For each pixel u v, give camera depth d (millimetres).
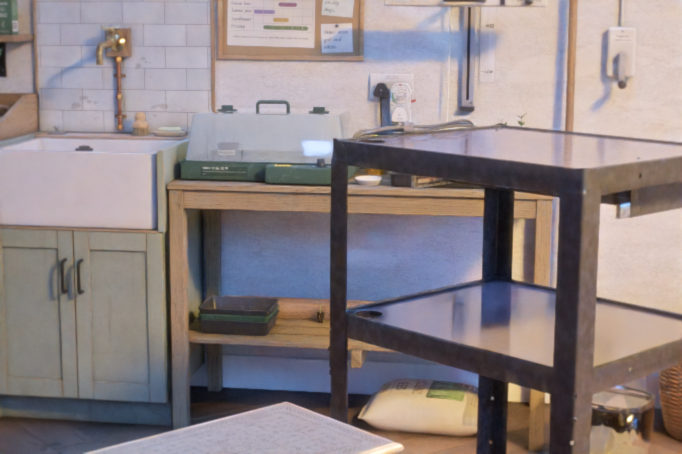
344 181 2732
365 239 4376
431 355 2606
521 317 2801
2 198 4014
